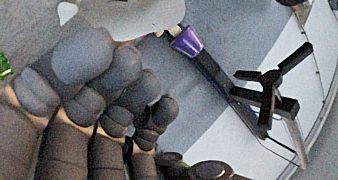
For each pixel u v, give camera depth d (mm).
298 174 1267
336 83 1296
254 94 630
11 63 89
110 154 50
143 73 63
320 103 1318
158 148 910
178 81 863
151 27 196
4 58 68
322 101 1321
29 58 115
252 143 1081
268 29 938
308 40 1011
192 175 53
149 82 60
